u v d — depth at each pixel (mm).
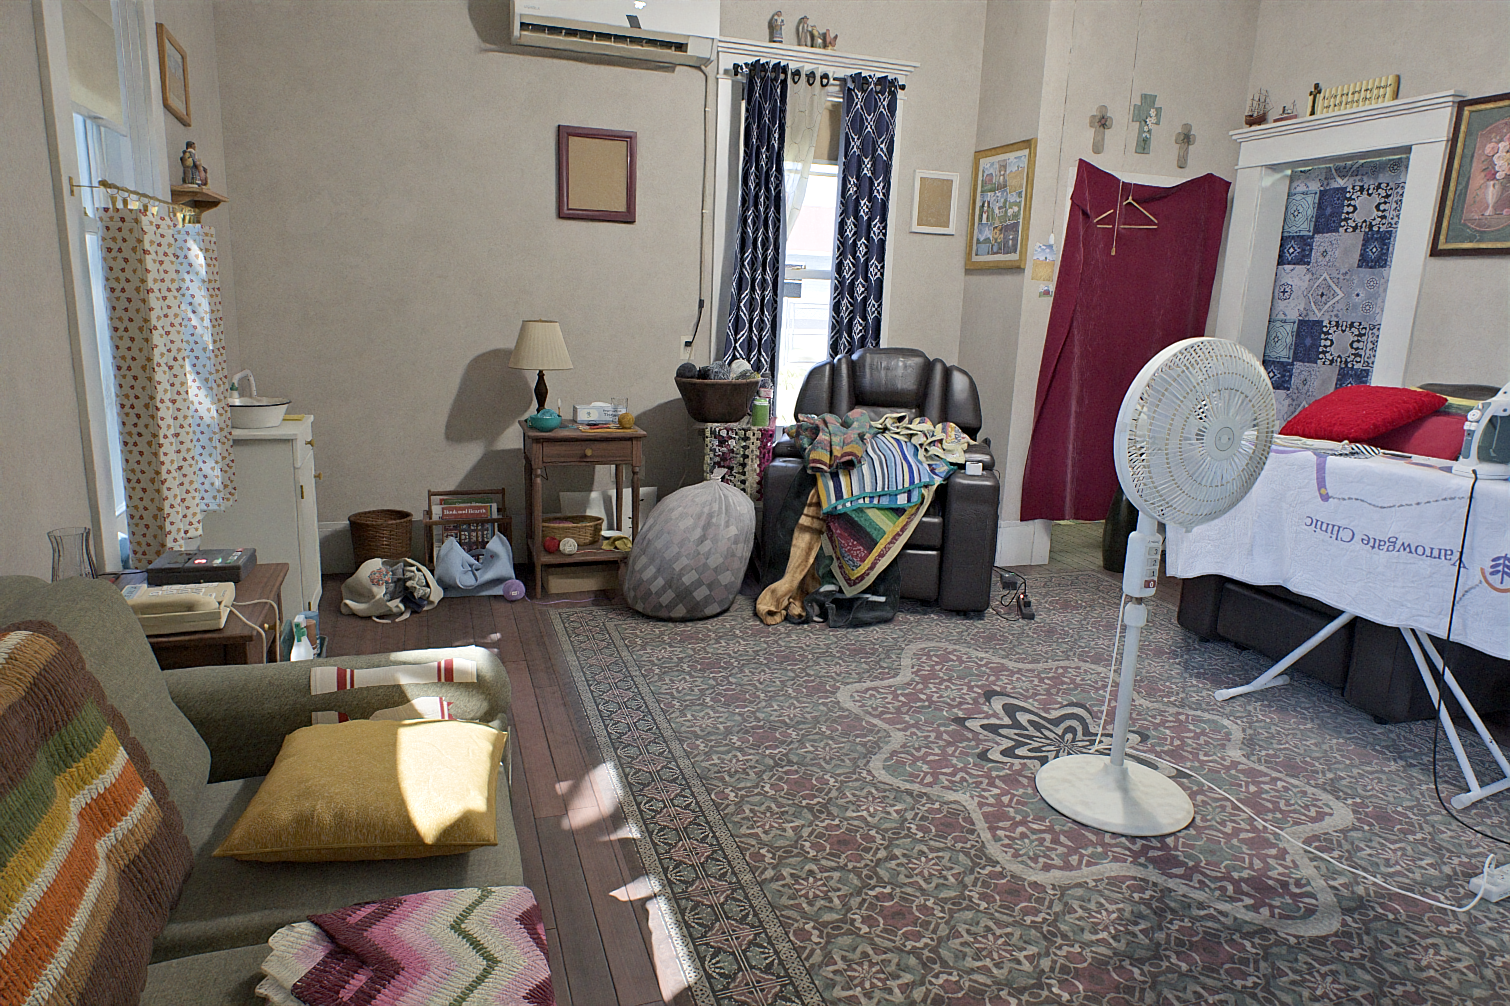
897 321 4974
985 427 4907
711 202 4518
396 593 3804
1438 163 3848
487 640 3557
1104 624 3992
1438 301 3887
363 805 1388
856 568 3864
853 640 3690
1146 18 4465
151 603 1801
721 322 4639
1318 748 2923
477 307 4270
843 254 4673
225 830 1489
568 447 3954
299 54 3839
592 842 2286
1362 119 4130
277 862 1411
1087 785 2555
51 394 1986
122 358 2215
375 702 1736
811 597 3875
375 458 4263
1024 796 2568
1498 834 2470
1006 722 3019
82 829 1154
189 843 1386
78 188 2127
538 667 3325
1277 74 4577
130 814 1247
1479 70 3707
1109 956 1947
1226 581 3670
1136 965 1923
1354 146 4189
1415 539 2639
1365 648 3078
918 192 4836
